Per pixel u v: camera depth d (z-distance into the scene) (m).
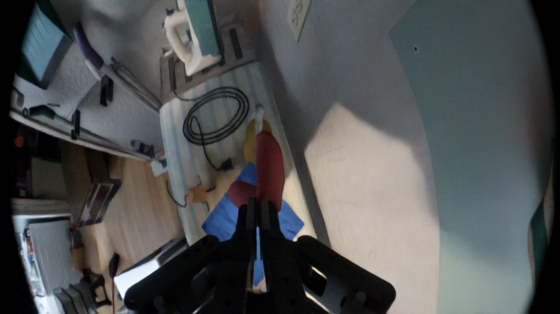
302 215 0.458
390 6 0.120
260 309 0.050
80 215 0.580
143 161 1.160
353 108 0.248
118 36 0.277
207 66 0.452
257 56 0.827
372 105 0.204
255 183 0.444
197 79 0.454
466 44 0.054
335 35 0.228
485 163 0.058
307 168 0.573
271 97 0.487
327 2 0.212
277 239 0.085
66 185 0.530
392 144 0.186
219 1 0.434
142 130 0.798
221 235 0.412
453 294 0.084
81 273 0.611
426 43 0.092
